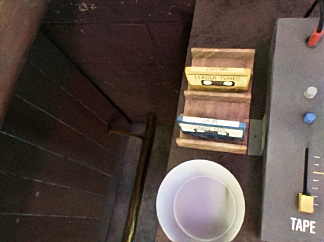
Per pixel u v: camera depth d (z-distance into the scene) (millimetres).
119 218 1335
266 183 358
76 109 966
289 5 506
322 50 375
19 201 746
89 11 678
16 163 723
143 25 692
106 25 719
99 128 1137
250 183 411
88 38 794
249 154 424
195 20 541
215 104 462
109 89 1128
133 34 736
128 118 1460
